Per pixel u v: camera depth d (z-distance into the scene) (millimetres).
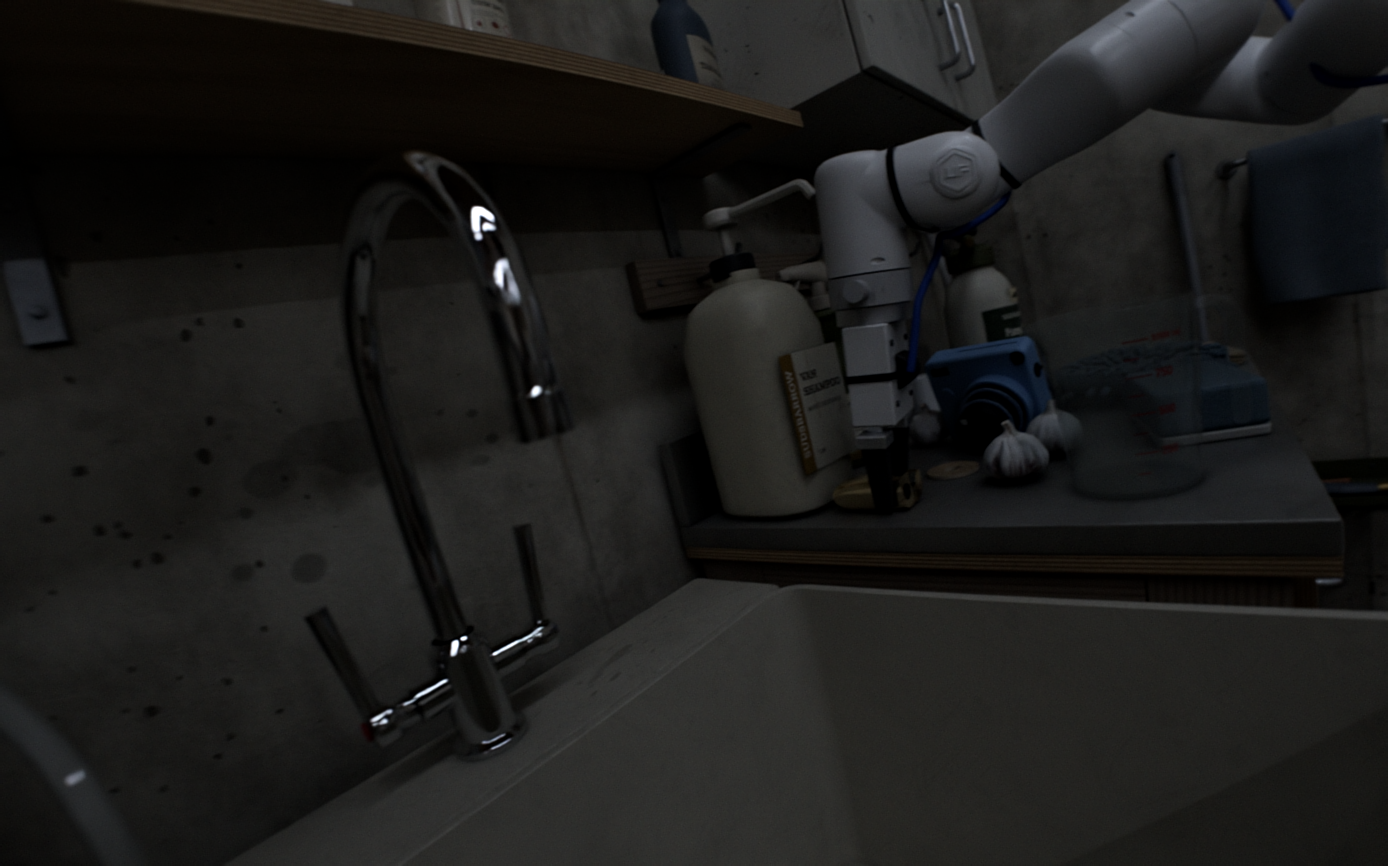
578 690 444
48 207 320
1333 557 310
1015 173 527
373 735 337
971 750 453
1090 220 1234
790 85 692
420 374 501
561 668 489
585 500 618
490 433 546
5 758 286
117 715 328
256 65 312
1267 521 330
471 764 373
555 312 610
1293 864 312
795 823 520
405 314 495
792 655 543
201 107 331
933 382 726
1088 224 1239
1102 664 374
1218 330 1130
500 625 535
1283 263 963
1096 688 379
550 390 232
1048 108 471
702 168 752
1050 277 1323
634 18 728
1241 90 464
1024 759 424
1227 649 321
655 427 698
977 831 463
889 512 552
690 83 537
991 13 1232
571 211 634
